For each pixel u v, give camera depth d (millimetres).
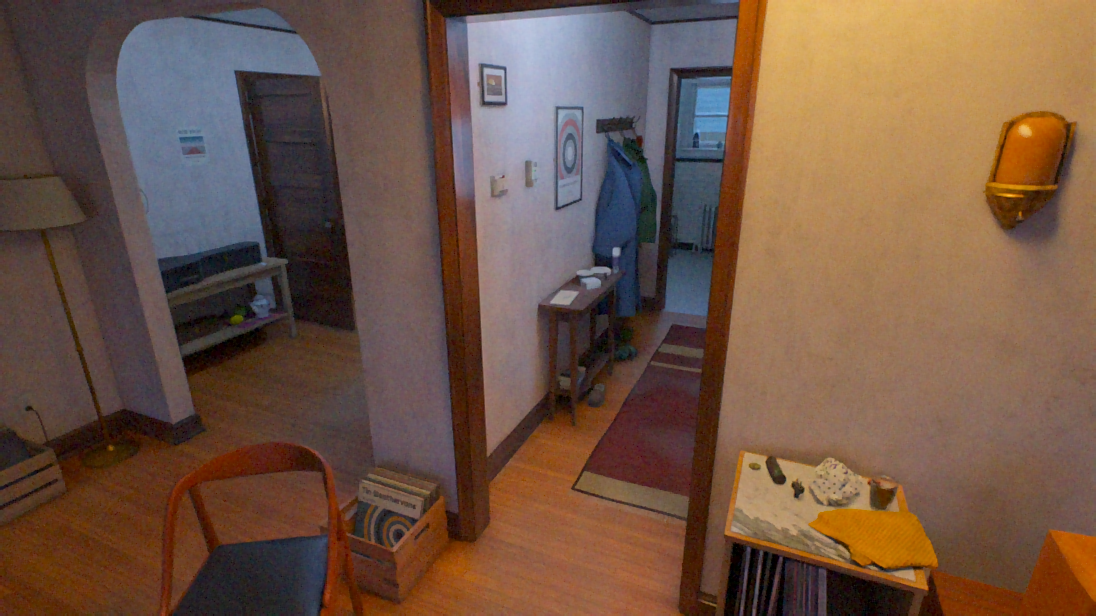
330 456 3073
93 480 2892
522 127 2711
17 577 2291
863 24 1338
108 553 2410
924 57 1310
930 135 1351
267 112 4517
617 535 2483
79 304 3073
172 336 3109
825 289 1554
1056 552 1118
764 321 1649
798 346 1632
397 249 2128
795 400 1685
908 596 1299
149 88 3877
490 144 2454
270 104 4475
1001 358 1435
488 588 2213
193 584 1672
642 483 2819
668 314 5173
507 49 2480
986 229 1364
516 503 2691
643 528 2523
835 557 1326
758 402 1734
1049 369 1400
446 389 2248
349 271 5870
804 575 1375
